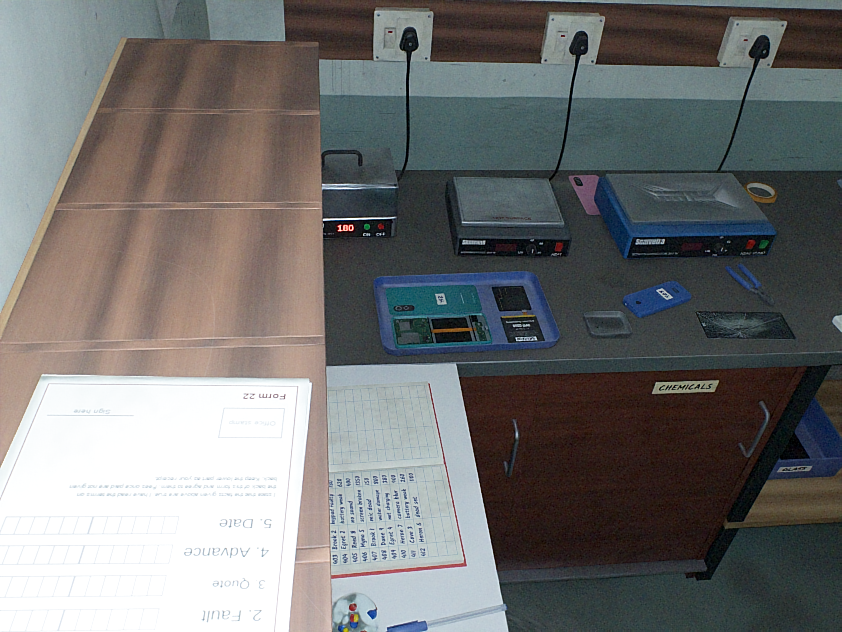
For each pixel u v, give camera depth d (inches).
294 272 21.20
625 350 52.85
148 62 30.18
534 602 72.32
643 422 58.99
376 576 37.25
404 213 63.30
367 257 58.65
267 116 27.60
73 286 20.19
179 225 22.45
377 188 57.11
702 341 54.04
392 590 36.76
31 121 22.08
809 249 63.25
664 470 63.30
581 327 54.31
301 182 24.56
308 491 15.96
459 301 55.23
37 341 18.64
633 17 61.05
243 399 17.34
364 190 57.06
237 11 58.12
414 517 39.36
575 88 65.07
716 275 59.82
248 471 15.91
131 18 34.23
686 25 61.93
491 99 64.92
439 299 55.24
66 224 22.14
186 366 18.34
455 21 59.78
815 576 76.29
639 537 69.52
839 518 70.20
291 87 29.39
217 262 21.31
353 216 58.40
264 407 17.20
